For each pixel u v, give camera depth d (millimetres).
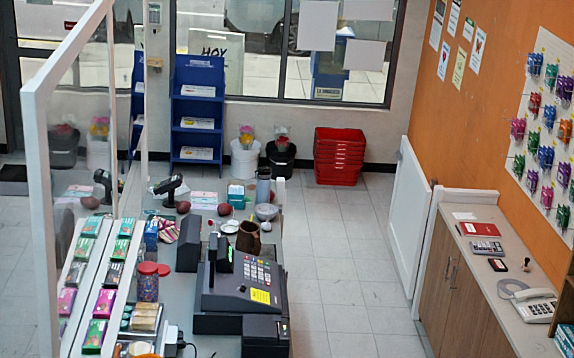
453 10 5708
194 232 3544
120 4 6249
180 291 3377
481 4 5095
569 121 3695
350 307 5023
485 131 4873
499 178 4591
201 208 4112
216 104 6668
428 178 6141
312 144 6916
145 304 3202
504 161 4525
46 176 1912
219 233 3869
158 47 6427
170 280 3451
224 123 6774
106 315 2525
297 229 5939
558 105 3822
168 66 6506
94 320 2477
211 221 3825
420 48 6559
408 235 5082
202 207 4123
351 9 6455
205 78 6554
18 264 5191
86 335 2402
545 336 3407
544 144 3957
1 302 4792
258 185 4075
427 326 4686
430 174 6088
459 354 4066
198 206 4131
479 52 5070
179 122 6602
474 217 4413
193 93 6357
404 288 5064
